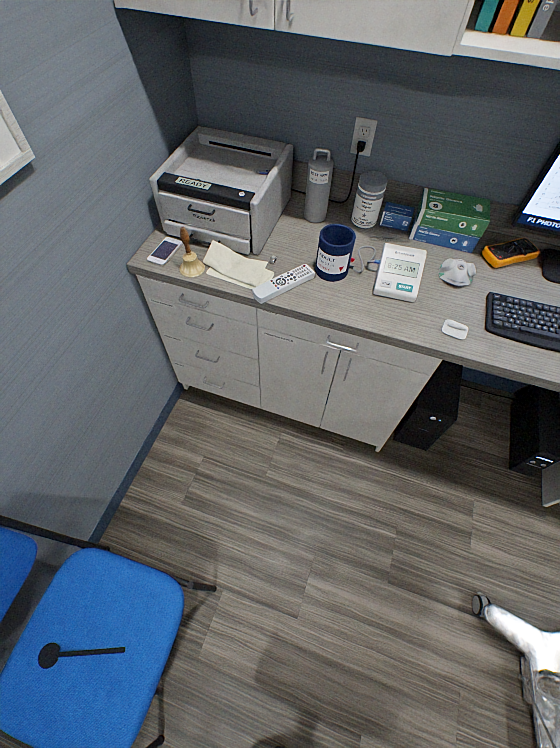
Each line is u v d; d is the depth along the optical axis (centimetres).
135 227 124.9
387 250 117.3
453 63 104.7
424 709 135.7
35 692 101.7
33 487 114.8
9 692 101.8
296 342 132.2
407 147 125.5
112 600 113.1
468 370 202.2
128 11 96.8
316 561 160.4
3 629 120.7
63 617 110.8
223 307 130.0
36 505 118.4
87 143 96.6
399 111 118.1
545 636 139.2
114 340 132.1
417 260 116.0
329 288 120.6
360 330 112.8
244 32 115.0
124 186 114.2
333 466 182.3
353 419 163.6
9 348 92.3
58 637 108.3
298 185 147.3
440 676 140.7
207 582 155.8
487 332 112.1
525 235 133.8
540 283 123.1
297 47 113.6
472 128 115.3
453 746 130.7
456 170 126.2
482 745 130.9
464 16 74.8
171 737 130.9
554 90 102.3
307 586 155.5
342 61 112.7
